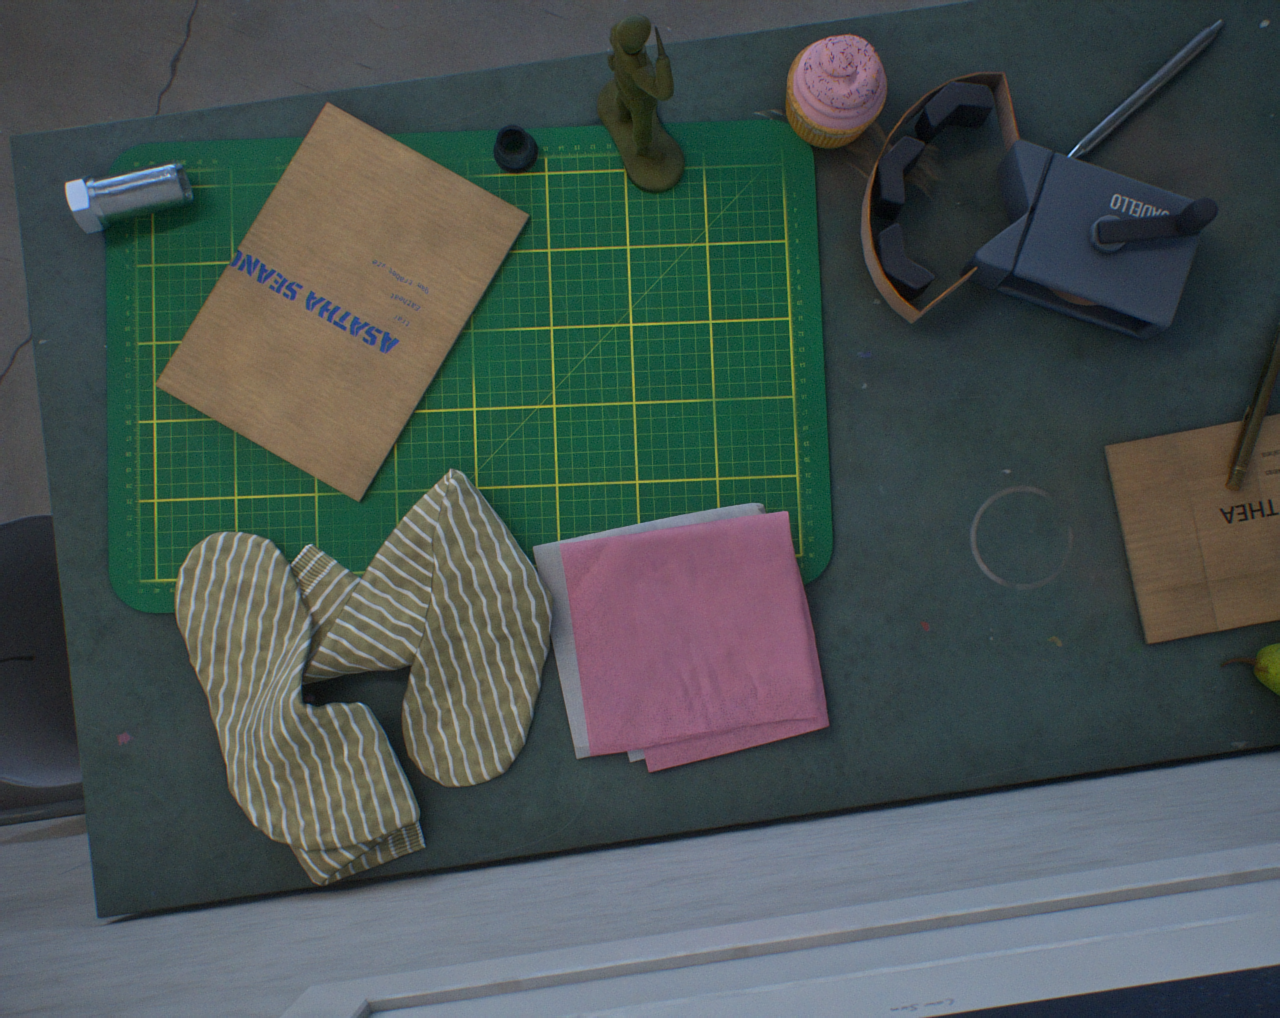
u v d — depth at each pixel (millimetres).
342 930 646
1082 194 745
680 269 782
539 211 785
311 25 1728
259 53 1725
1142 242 743
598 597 759
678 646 759
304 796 738
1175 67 785
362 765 734
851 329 783
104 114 1719
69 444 778
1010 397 779
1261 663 748
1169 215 732
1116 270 741
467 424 775
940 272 785
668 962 432
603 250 783
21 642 1498
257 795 741
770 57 796
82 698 766
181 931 706
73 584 771
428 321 776
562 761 763
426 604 759
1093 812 667
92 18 1729
